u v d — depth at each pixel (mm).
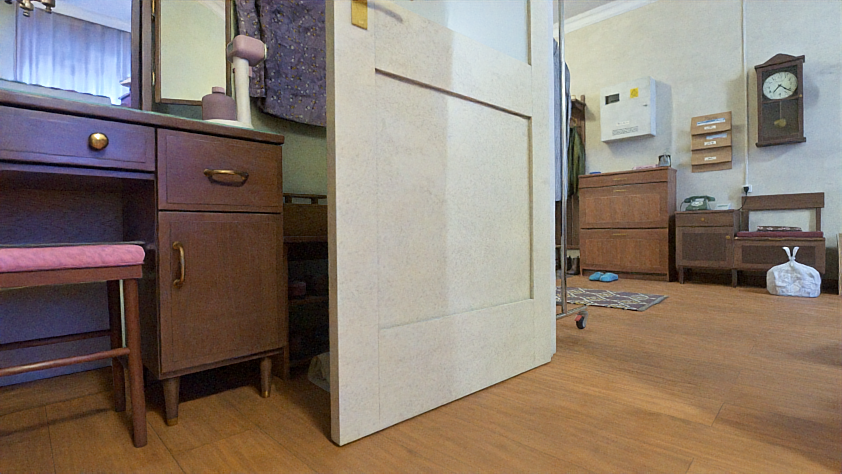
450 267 1141
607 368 1399
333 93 890
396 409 998
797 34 3195
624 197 3871
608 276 3712
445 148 1128
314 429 988
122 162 892
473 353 1185
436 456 864
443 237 1123
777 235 3019
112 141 877
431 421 1025
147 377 1302
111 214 1230
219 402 1150
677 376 1309
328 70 905
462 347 1154
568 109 2033
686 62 3748
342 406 898
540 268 1415
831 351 1532
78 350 1187
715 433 937
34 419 1038
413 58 1032
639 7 4021
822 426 953
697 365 1411
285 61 1582
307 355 1422
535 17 1395
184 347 979
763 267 3080
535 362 1397
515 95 1319
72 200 1164
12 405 1075
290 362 1346
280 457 864
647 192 3731
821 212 3121
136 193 1100
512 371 1311
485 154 1241
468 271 1191
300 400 1162
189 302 988
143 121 910
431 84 1073
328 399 1168
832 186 3074
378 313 979
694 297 2810
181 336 975
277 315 1151
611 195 3959
